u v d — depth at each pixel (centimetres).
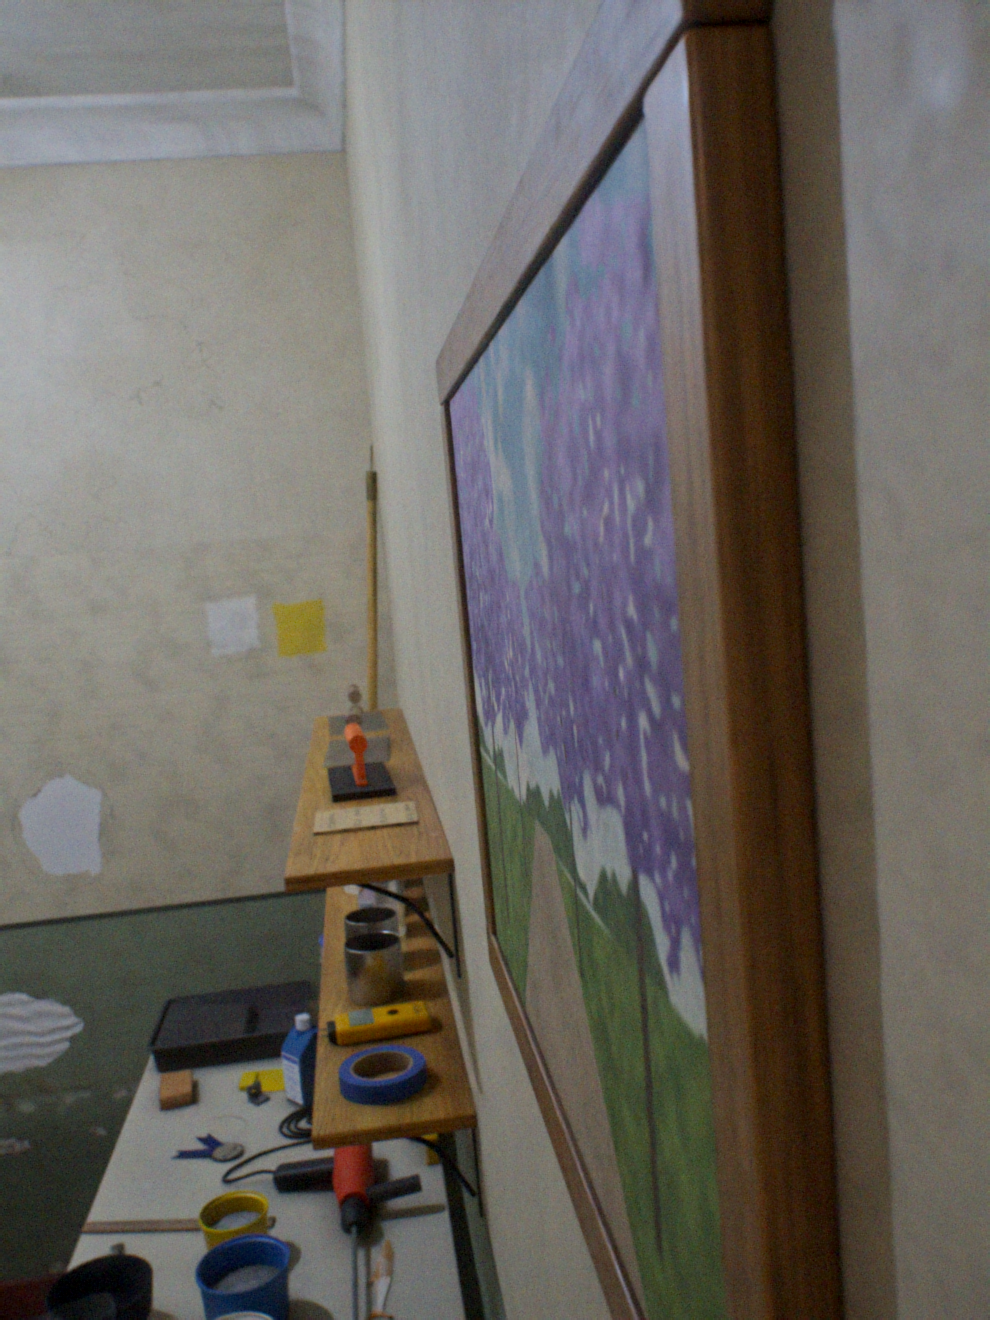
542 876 52.7
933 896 18.4
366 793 169.3
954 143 15.7
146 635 274.0
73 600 271.2
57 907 277.9
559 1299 73.4
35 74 238.0
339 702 281.4
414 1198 187.0
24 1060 280.6
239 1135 212.4
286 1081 223.0
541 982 56.8
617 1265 41.7
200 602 274.9
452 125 69.0
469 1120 137.4
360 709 211.7
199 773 278.9
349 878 132.6
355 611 279.6
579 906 43.6
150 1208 190.7
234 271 268.2
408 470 147.3
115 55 232.5
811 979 23.0
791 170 21.1
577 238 32.8
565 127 31.1
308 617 278.5
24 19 214.3
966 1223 18.4
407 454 146.0
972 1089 17.7
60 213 262.3
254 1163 202.1
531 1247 88.0
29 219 261.6
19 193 260.8
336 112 252.7
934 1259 19.6
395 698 283.0
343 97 236.3
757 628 22.1
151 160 263.3
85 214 262.9
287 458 274.0
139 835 278.8
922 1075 19.4
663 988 31.5
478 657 71.2
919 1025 19.3
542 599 45.1
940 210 16.2
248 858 282.5
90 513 269.7
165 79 245.9
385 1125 136.4
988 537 15.8
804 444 21.7
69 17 215.0
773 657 22.2
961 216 15.7
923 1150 19.6
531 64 43.7
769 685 22.2
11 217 261.1
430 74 78.0
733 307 21.4
